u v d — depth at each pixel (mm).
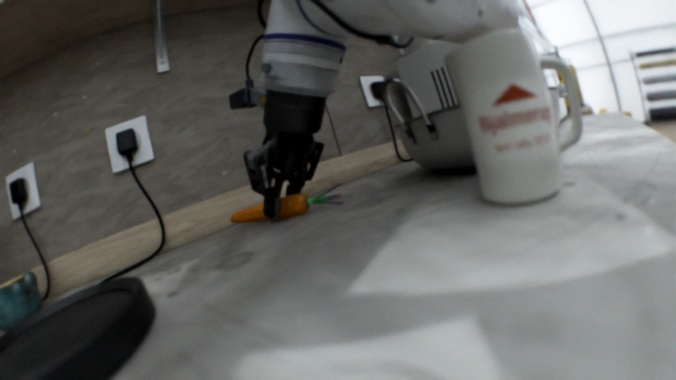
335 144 574
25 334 73
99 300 137
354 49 614
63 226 274
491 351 55
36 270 218
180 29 388
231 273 189
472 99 147
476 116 149
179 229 383
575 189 126
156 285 200
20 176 210
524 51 114
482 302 77
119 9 268
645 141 134
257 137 481
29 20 124
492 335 60
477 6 125
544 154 125
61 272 252
